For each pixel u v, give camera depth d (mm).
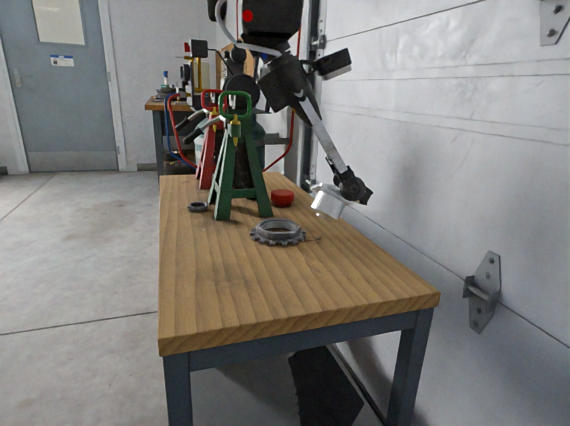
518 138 614
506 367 672
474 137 701
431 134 812
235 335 506
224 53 1794
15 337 1433
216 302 554
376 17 981
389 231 998
